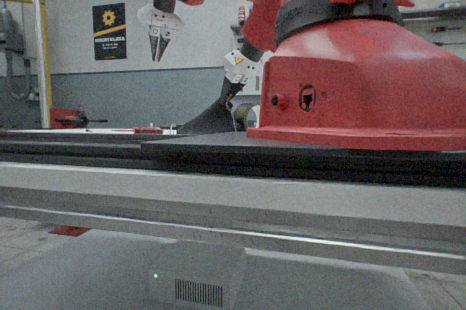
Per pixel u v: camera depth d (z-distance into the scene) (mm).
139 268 1254
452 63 179
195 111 2789
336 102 196
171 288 999
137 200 228
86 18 2968
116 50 2921
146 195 214
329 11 227
